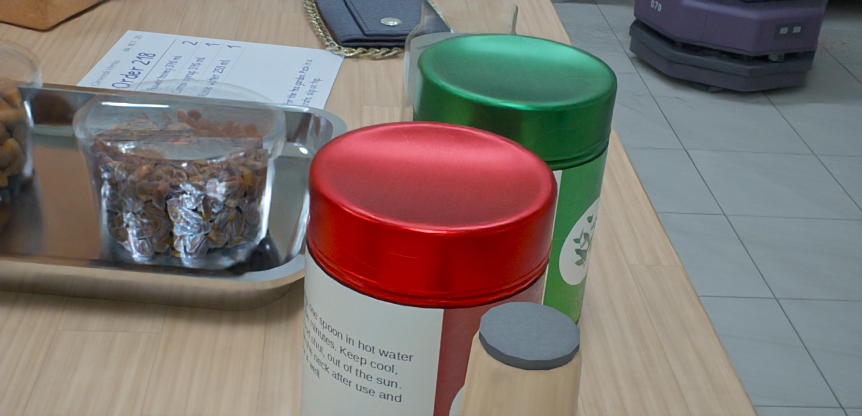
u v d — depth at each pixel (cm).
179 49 73.6
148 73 69.6
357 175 35.6
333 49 75.0
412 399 35.4
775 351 201.9
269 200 56.2
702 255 230.6
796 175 268.2
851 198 259.9
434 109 43.2
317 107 67.0
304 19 81.0
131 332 45.8
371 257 33.5
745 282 222.4
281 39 77.0
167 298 46.9
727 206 251.0
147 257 50.6
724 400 44.9
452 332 34.3
